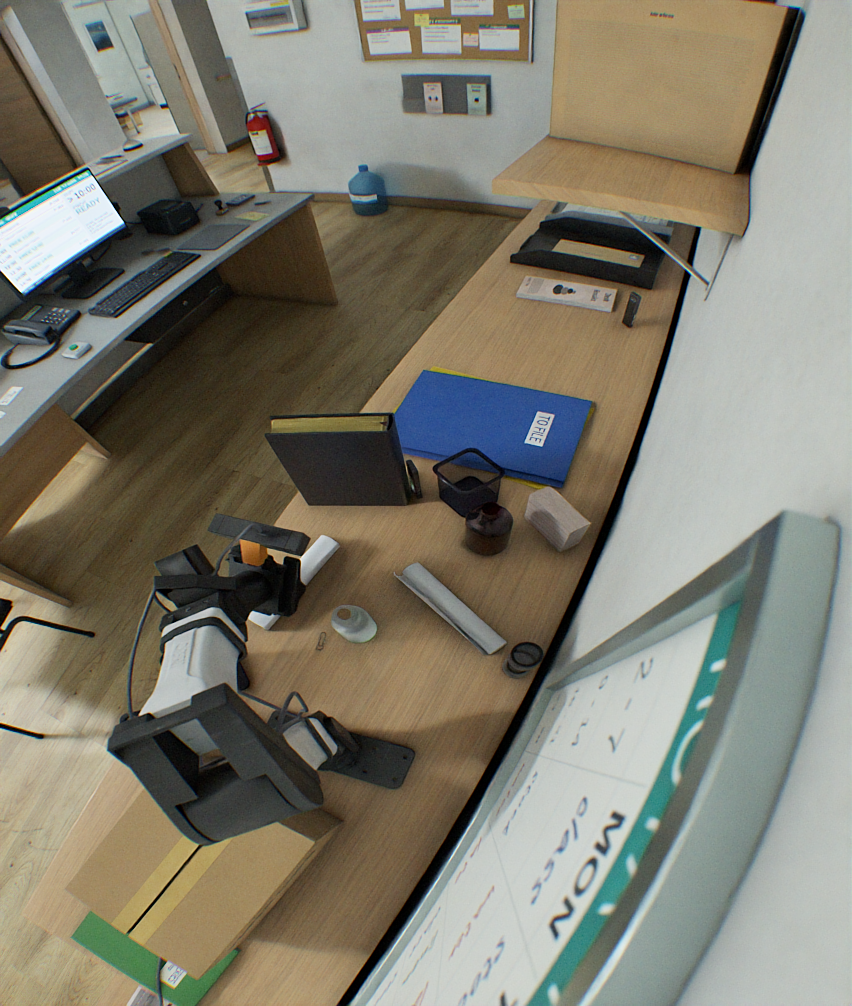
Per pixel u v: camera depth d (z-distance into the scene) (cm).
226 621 50.2
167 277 162.0
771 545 12.4
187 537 191.6
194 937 43.8
